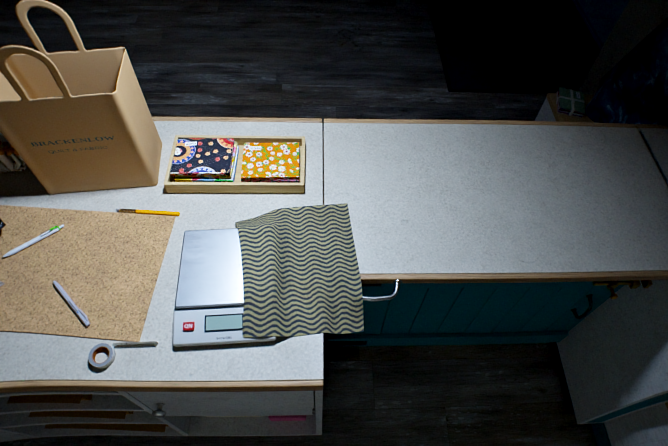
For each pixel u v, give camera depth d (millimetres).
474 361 1839
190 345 904
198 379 878
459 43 2997
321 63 2830
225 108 2578
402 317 1508
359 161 1201
